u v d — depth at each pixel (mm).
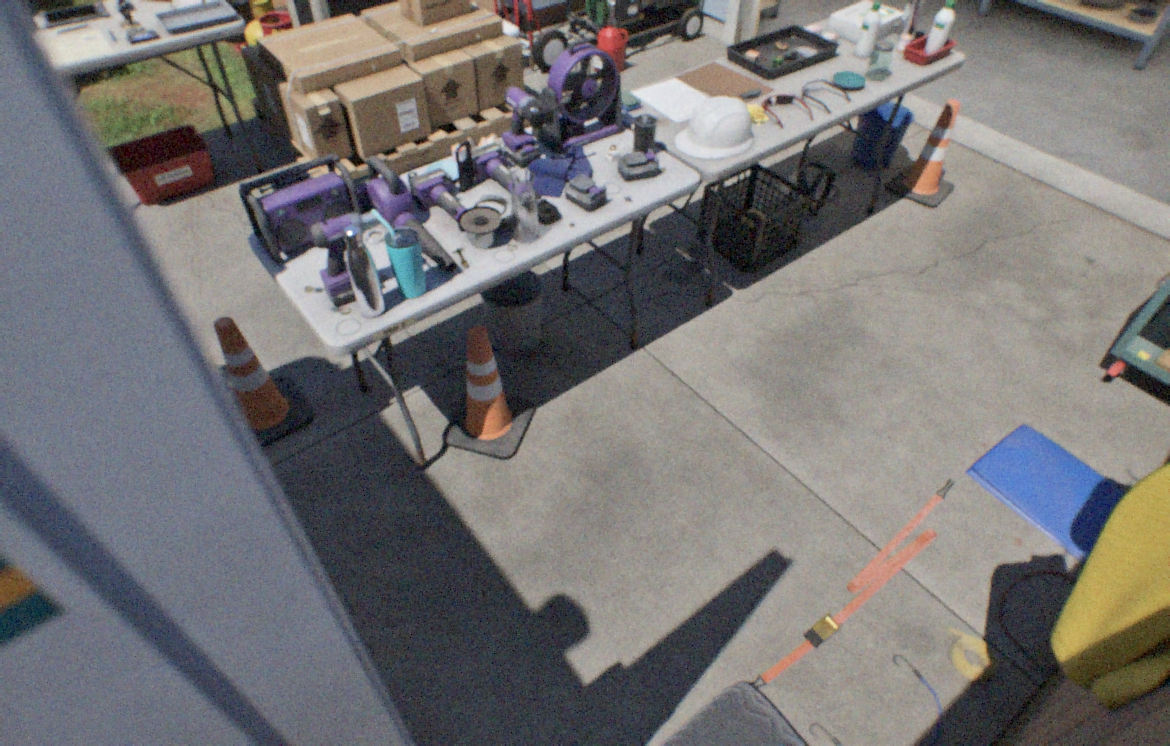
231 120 4074
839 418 2630
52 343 256
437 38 3618
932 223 3455
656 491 2411
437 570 2210
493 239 2078
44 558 304
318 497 2382
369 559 2232
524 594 2160
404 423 2596
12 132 213
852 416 2637
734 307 3031
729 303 3048
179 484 329
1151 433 2597
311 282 1978
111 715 389
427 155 3711
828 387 2732
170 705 415
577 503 2376
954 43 2967
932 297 3089
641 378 2754
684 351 2854
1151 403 2694
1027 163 3834
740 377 2762
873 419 2628
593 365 2798
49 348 257
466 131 3777
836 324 2968
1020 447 2505
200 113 4126
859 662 2030
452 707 1939
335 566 2215
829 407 2665
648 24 5023
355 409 2638
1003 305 3059
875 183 3685
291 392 2662
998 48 4818
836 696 1966
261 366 2445
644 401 2676
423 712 1930
